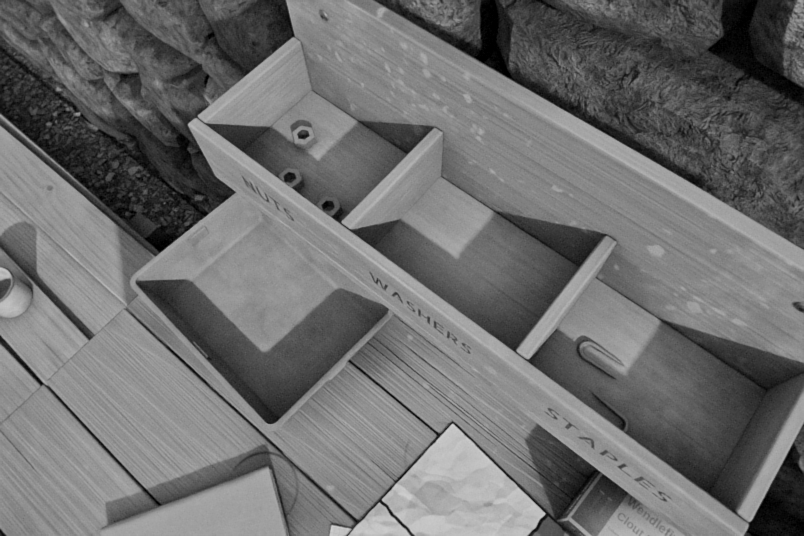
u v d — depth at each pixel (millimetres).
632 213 345
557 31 411
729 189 395
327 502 594
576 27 405
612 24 367
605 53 398
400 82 405
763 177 366
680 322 394
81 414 636
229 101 428
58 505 596
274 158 470
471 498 591
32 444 623
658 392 384
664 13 340
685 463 365
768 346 351
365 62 416
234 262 711
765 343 351
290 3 424
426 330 400
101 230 1393
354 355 659
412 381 646
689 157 400
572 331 403
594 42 401
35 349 1267
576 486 597
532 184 389
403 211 438
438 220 443
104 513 592
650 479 324
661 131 399
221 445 620
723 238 312
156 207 1643
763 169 362
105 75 1327
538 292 416
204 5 679
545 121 337
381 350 661
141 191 1669
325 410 634
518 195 410
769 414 350
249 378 649
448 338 379
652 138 411
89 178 1690
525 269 424
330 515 589
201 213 1655
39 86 1850
